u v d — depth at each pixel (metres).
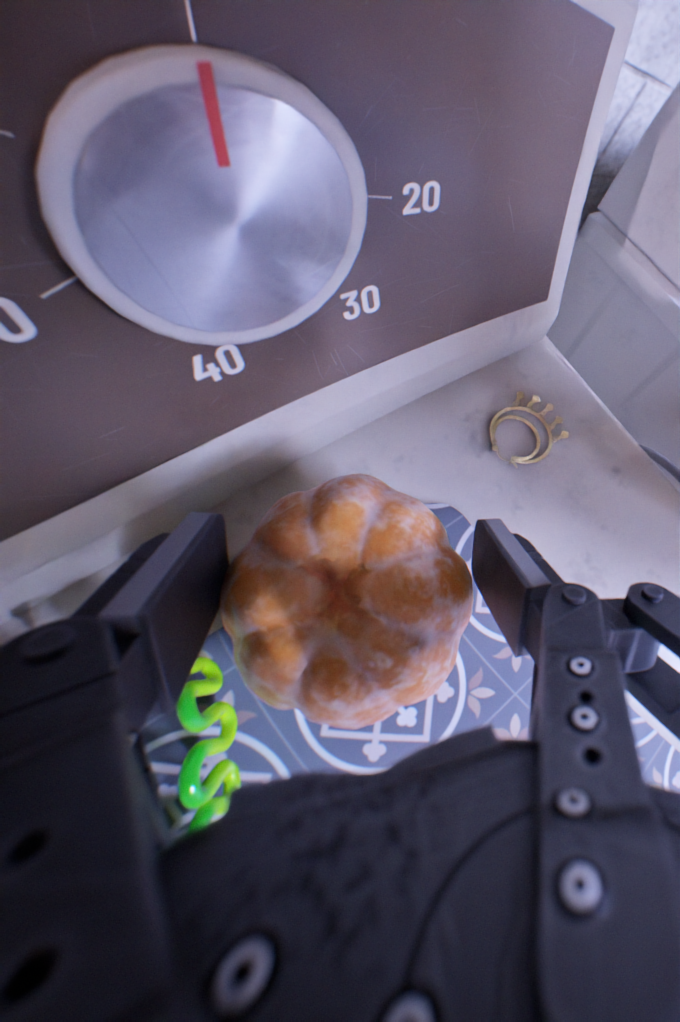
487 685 0.101
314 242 0.057
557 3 0.078
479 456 0.153
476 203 0.108
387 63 0.059
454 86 0.076
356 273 0.088
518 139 0.104
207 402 0.065
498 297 0.147
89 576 0.050
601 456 0.188
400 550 0.072
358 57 0.053
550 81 0.097
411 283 0.107
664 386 0.378
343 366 0.100
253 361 0.073
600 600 0.077
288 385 0.086
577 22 0.087
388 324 0.108
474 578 0.096
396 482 0.127
